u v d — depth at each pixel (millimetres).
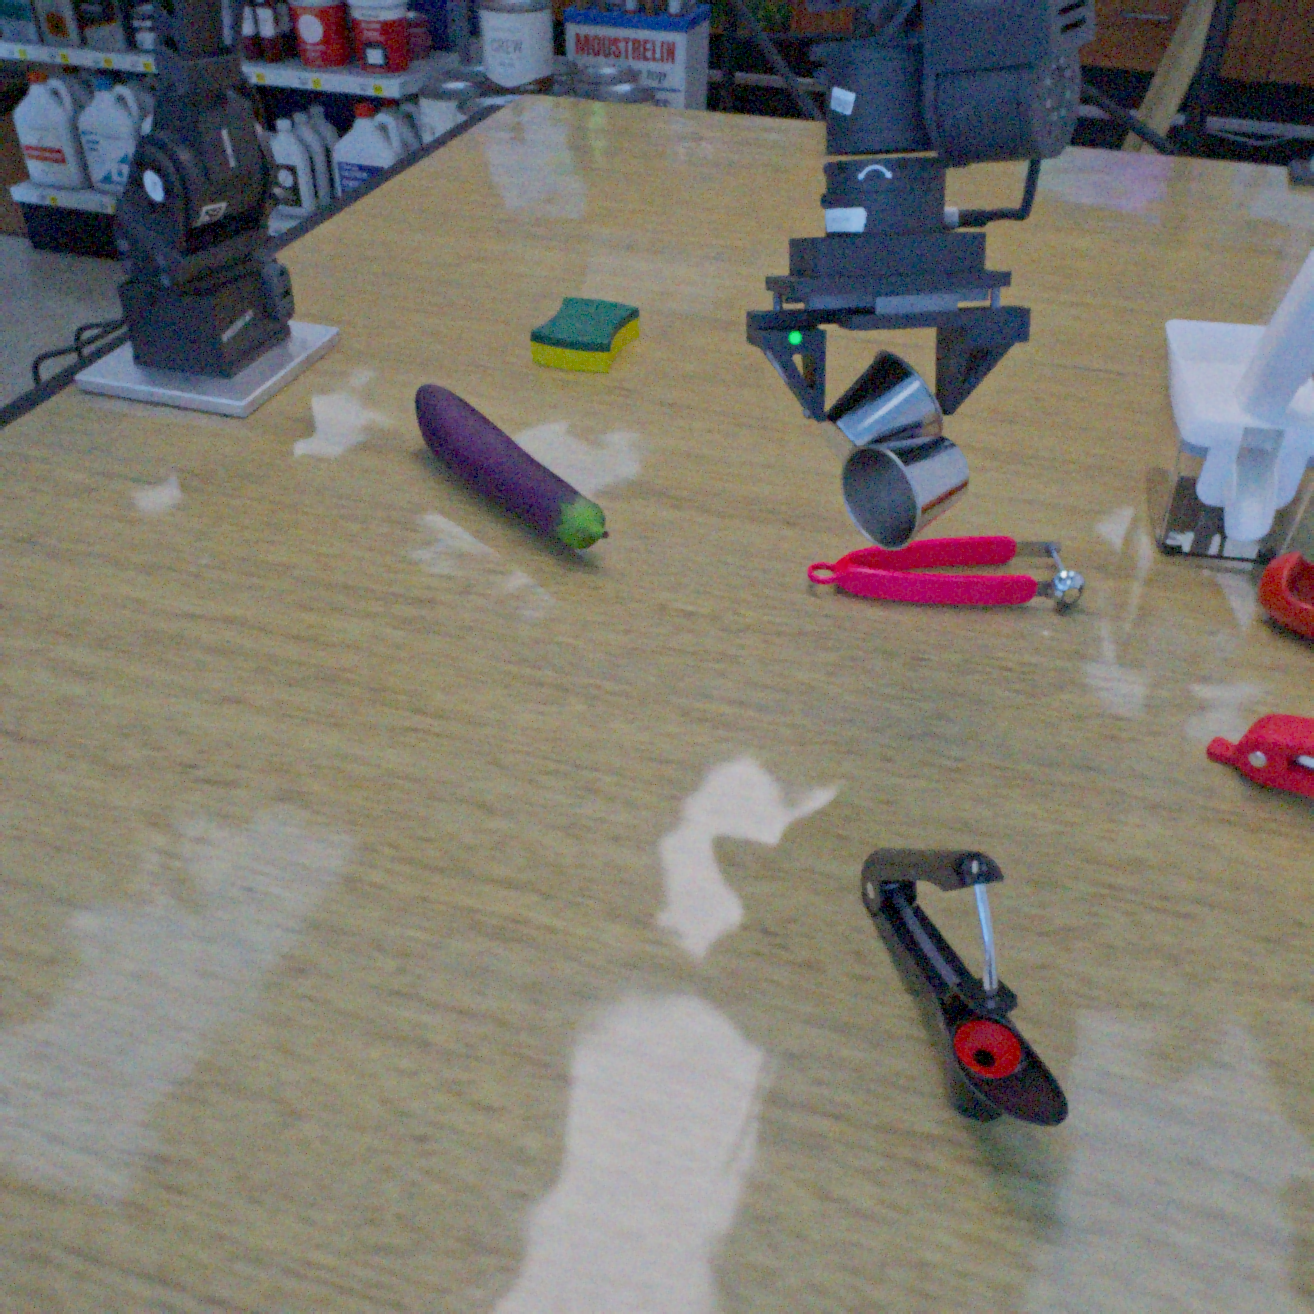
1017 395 1025
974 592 780
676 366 1061
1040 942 578
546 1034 536
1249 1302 450
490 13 2897
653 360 1070
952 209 620
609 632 763
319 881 602
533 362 1064
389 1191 479
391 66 3085
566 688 720
